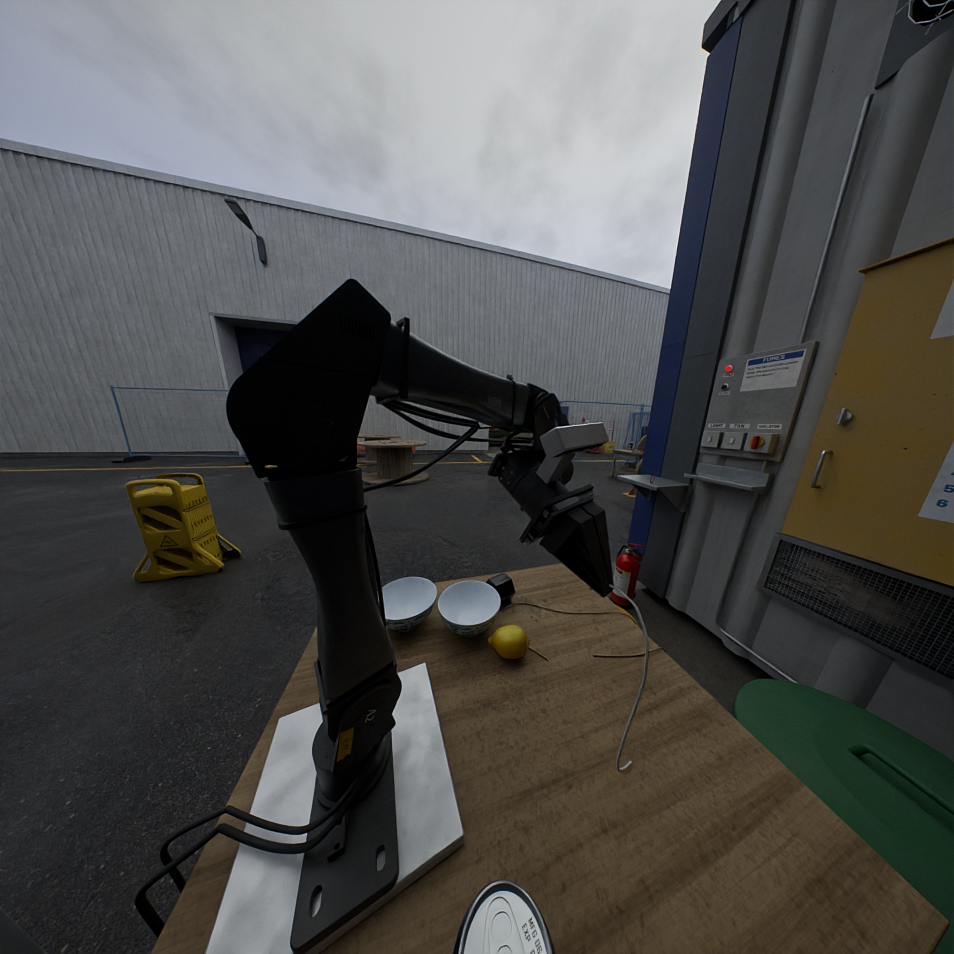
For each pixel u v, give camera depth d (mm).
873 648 827
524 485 308
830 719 536
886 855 361
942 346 539
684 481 1467
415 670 367
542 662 401
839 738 500
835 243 890
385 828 212
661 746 293
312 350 139
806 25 902
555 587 592
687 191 1358
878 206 782
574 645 434
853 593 858
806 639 1005
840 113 858
